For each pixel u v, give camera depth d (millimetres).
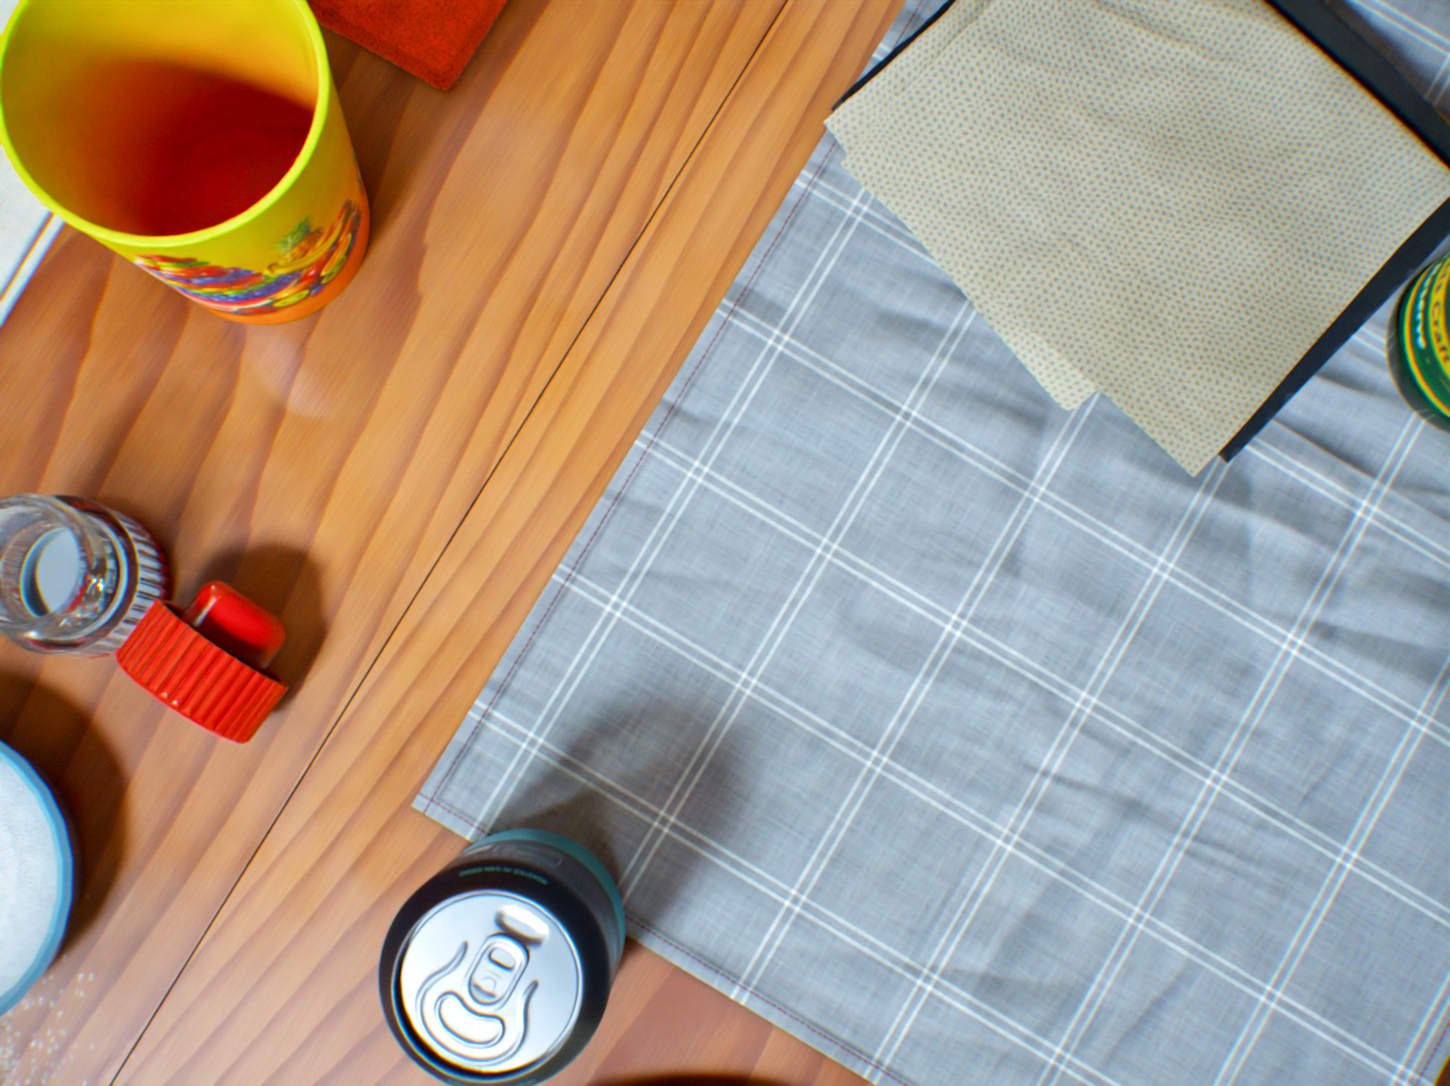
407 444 583
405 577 578
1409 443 595
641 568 580
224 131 588
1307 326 590
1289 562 589
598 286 591
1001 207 585
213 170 587
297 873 567
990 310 589
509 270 590
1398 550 591
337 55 595
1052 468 589
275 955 565
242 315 567
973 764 578
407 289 588
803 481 585
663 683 577
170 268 491
